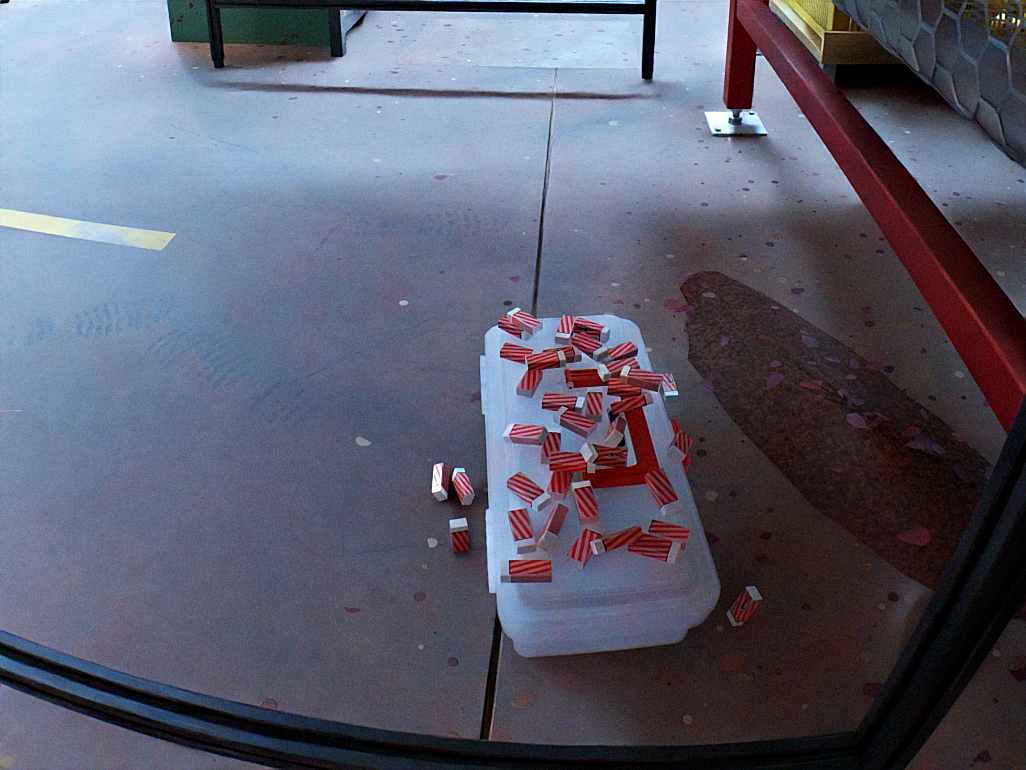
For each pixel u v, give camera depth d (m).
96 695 0.351
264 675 0.549
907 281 1.158
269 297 1.165
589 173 1.600
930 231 0.730
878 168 0.877
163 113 1.896
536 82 2.133
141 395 0.919
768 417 0.883
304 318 1.117
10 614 0.559
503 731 0.508
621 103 1.975
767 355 0.986
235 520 0.734
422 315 1.135
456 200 1.492
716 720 0.505
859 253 1.254
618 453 0.675
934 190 1.450
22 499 0.711
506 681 0.559
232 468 0.812
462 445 0.871
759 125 1.796
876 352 0.996
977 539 0.272
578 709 0.528
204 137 1.761
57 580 0.614
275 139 1.761
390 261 1.280
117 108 1.919
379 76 2.184
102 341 1.021
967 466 0.748
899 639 0.557
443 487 0.787
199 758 0.455
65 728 0.454
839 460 0.788
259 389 0.955
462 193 1.520
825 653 0.558
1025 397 0.259
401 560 0.699
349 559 0.696
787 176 1.554
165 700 0.361
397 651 0.589
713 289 1.176
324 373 0.996
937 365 0.950
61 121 1.820
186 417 0.889
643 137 1.770
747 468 0.813
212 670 0.546
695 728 0.500
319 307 1.146
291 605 0.632
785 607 0.618
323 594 0.649
